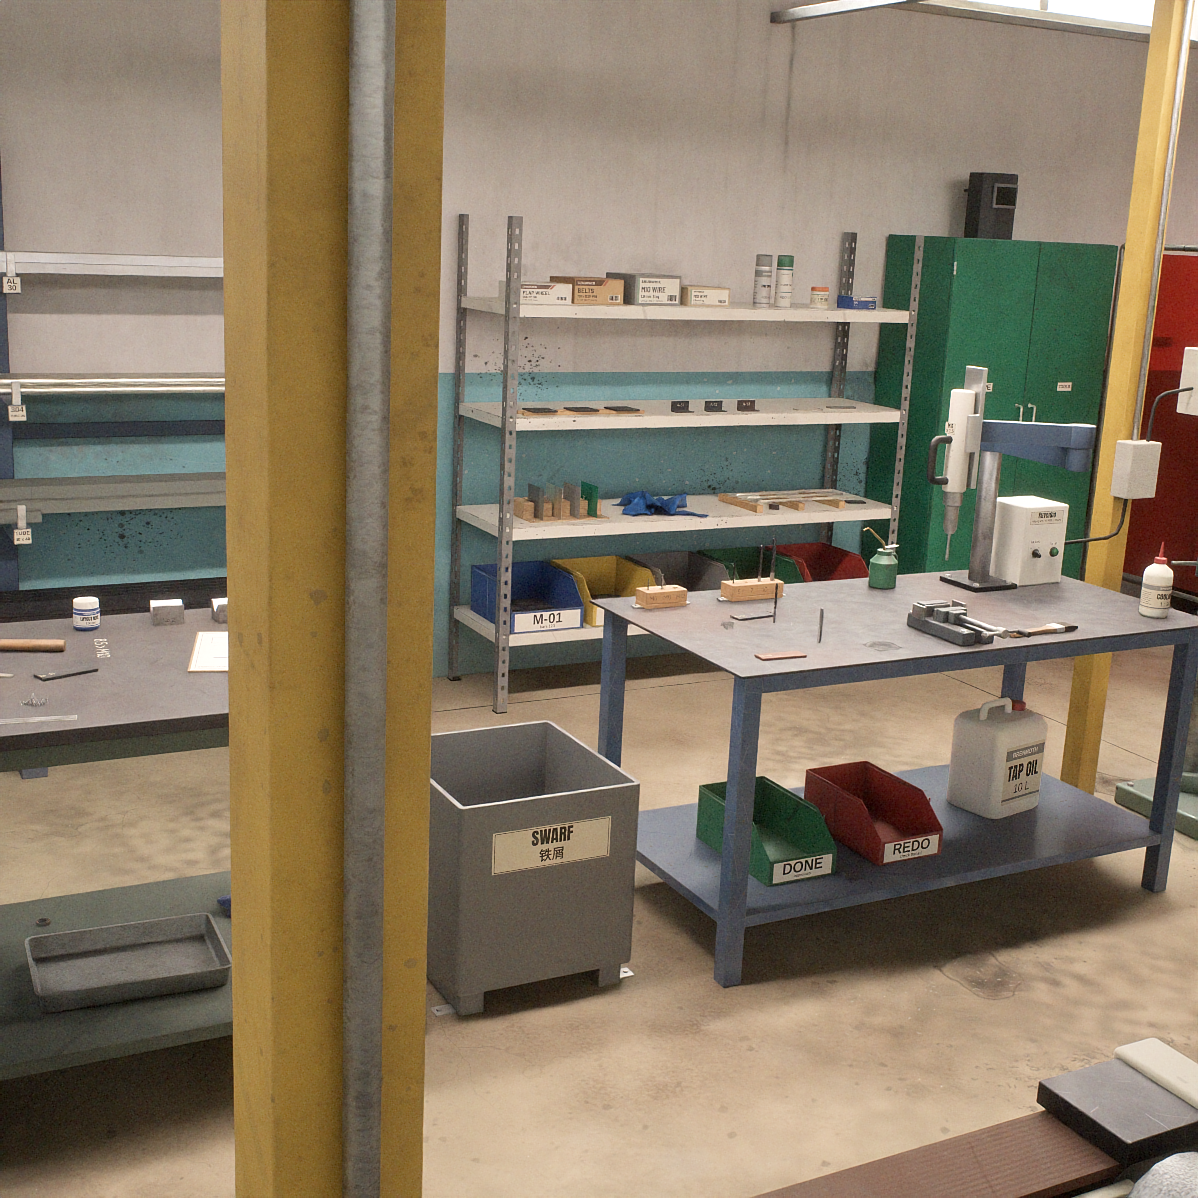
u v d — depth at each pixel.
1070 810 4.505
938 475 6.485
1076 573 6.992
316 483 0.686
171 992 3.216
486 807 3.421
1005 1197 1.384
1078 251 6.558
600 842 3.585
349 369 0.664
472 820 3.413
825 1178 1.401
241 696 0.747
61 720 2.843
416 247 0.683
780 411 6.068
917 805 4.210
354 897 0.718
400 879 0.753
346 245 0.668
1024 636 3.975
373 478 0.672
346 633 0.693
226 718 2.935
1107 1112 1.477
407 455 0.703
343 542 0.699
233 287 0.707
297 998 0.742
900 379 6.629
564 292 5.528
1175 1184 1.385
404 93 0.664
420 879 0.758
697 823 4.171
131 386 5.025
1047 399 6.669
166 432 5.382
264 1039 0.755
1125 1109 1.483
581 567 6.195
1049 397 6.672
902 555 6.702
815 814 4.035
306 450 0.681
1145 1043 1.594
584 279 5.582
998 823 4.379
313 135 0.650
